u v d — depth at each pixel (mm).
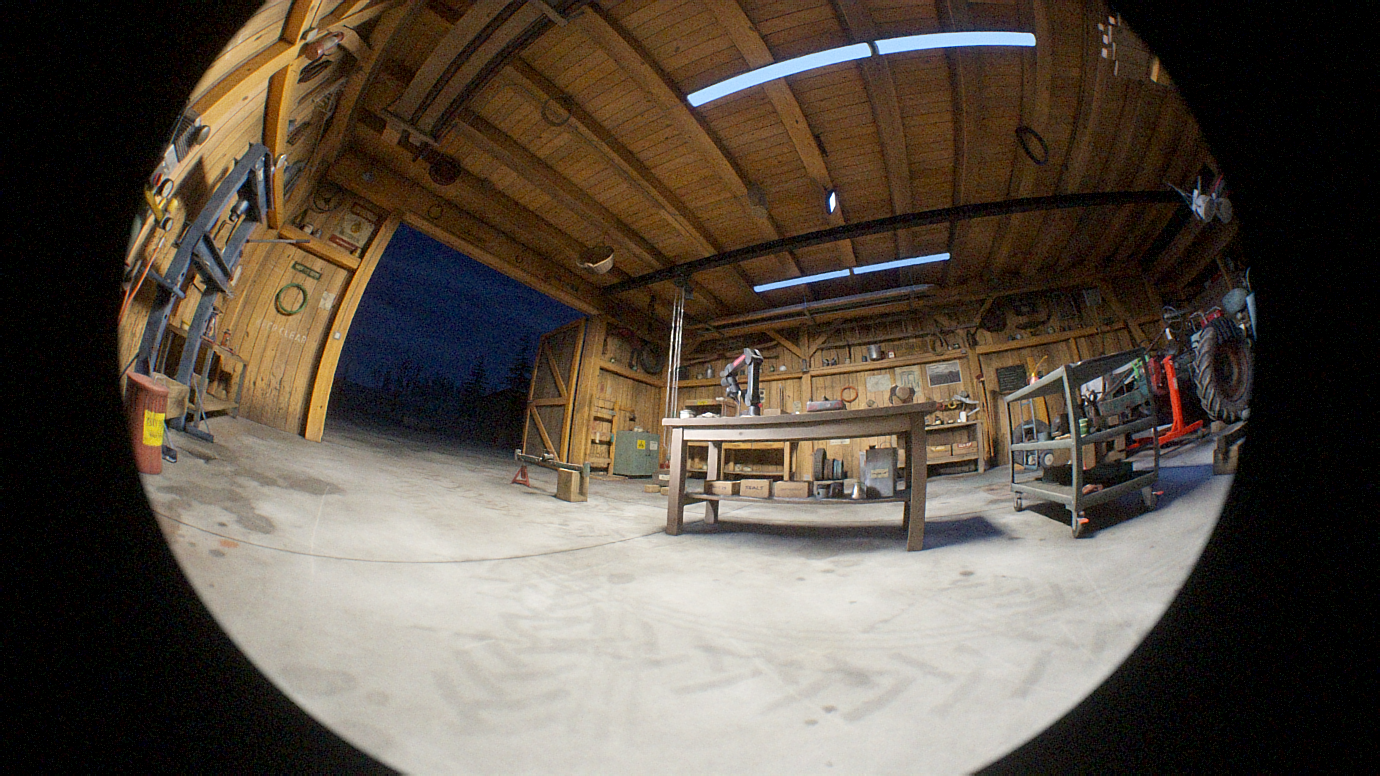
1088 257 3078
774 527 1920
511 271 4477
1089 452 1369
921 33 1273
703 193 3730
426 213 3200
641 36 1756
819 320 5987
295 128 914
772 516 2312
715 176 3440
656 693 323
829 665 384
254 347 1408
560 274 5157
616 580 947
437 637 337
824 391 5614
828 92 2170
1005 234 3175
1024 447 1177
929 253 4311
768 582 962
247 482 448
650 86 2115
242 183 445
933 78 1679
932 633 396
